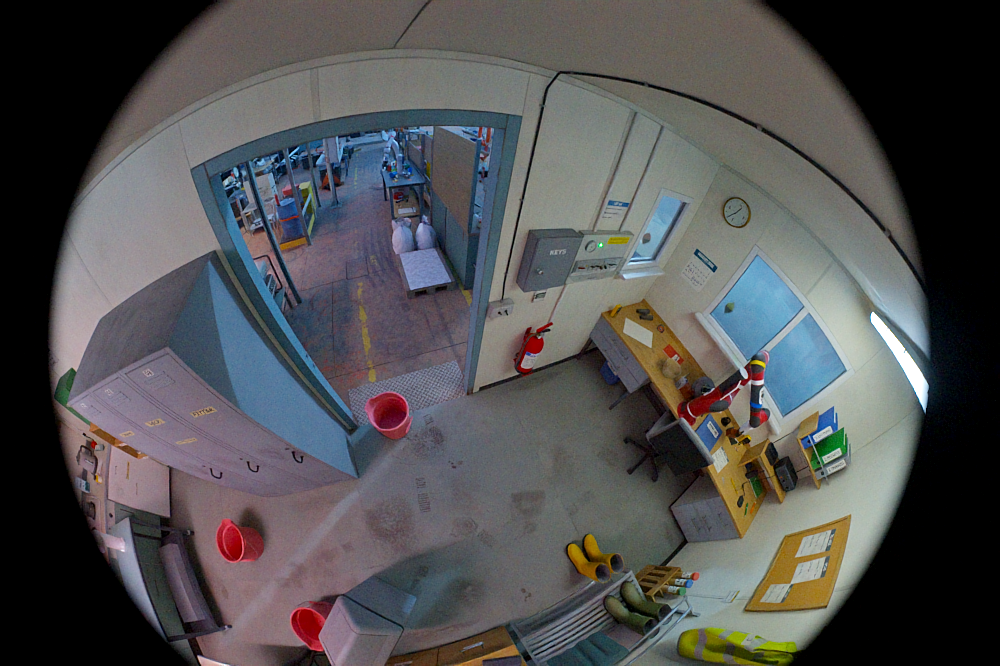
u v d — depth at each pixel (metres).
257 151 0.421
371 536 1.461
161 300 0.380
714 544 1.168
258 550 1.065
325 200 4.608
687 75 0.188
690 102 0.317
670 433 1.483
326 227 3.855
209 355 0.489
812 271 0.772
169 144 0.201
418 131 4.455
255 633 0.588
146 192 0.228
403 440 1.976
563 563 1.491
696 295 1.755
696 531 1.402
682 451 1.414
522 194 0.971
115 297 0.290
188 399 0.441
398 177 3.475
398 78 0.461
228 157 0.374
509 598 1.297
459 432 2.091
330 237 3.656
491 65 0.507
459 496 1.767
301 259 3.244
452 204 2.725
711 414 1.615
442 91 0.541
